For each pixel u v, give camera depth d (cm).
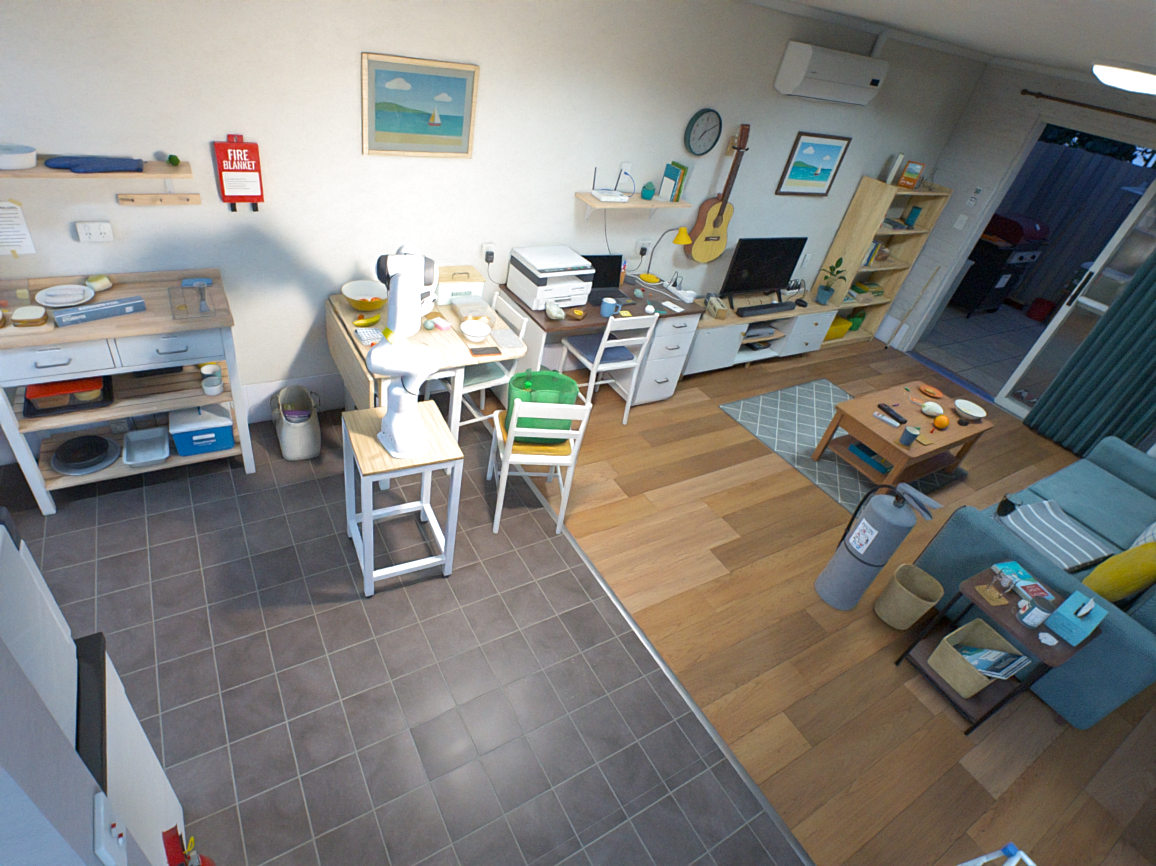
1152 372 411.0
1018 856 124.9
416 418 224.5
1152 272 398.8
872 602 300.1
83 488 275.6
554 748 216.6
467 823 192.7
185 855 92.7
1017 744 248.5
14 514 257.8
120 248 251.9
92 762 112.3
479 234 333.7
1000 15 194.5
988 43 338.5
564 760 213.8
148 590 239.8
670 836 199.5
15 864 62.2
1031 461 440.5
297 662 226.3
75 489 274.4
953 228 507.8
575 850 191.6
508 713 224.2
